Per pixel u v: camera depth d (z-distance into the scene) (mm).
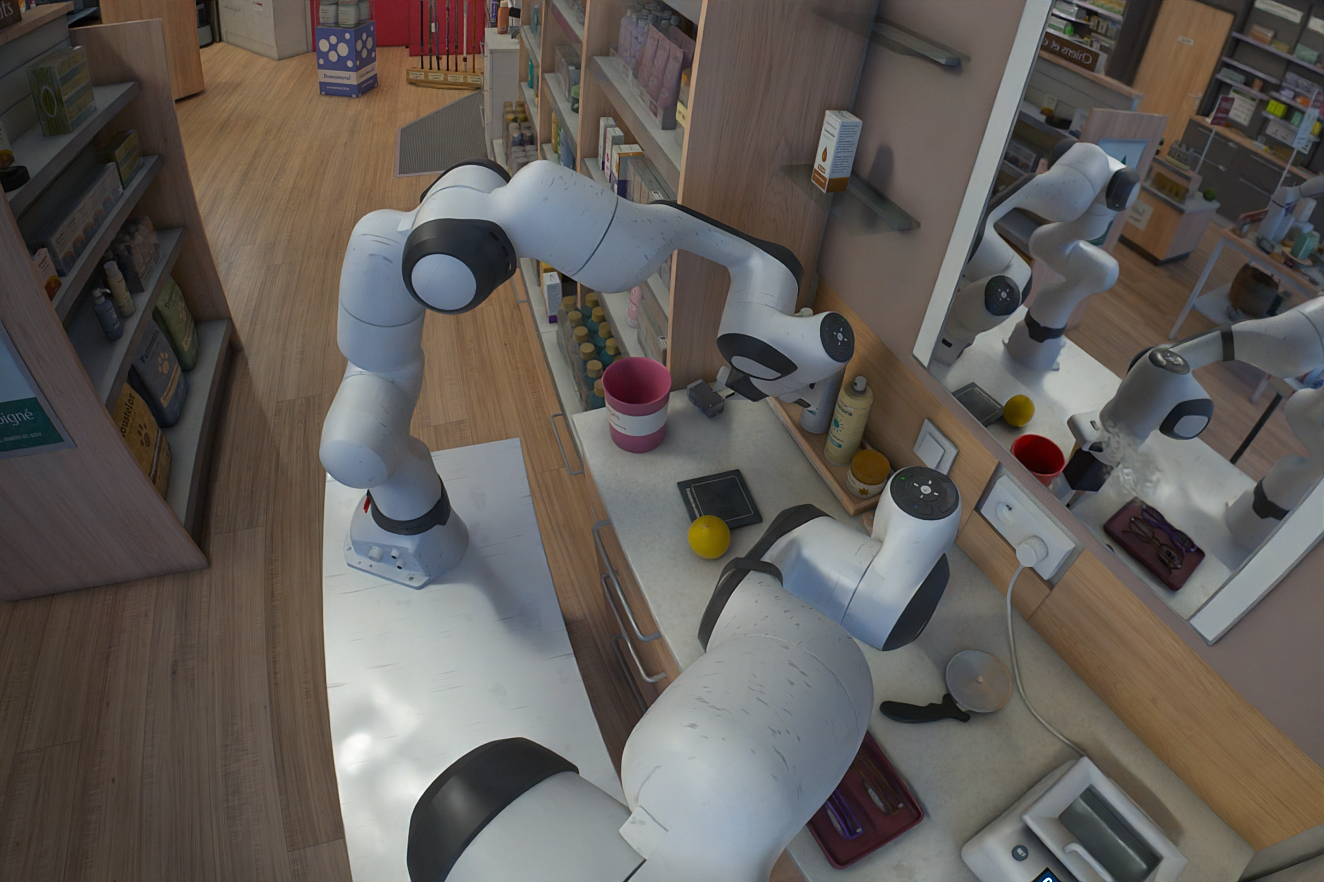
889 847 538
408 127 3471
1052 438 772
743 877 194
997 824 519
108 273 908
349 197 2656
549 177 593
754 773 216
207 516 1114
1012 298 800
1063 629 812
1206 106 569
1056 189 726
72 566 696
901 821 567
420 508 717
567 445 1618
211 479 1207
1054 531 816
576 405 1532
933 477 588
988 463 901
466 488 922
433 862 151
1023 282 783
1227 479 587
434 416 1802
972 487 934
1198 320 603
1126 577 708
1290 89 500
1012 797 618
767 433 1093
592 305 1668
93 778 454
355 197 2673
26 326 544
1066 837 494
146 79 1080
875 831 551
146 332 1082
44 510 626
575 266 623
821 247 1162
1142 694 707
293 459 1419
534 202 579
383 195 2770
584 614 1434
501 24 3000
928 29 874
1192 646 635
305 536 1247
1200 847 563
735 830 200
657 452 982
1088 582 771
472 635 712
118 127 1058
